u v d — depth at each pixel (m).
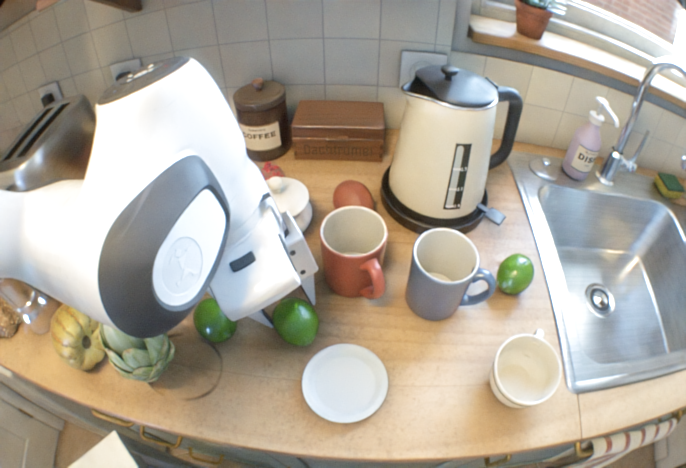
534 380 0.407
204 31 0.589
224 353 0.457
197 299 0.212
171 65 0.191
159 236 0.177
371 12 0.558
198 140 0.214
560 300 0.492
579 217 0.702
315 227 0.587
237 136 0.250
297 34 0.600
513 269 0.472
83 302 0.177
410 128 0.487
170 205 0.185
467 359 0.448
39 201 0.198
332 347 0.449
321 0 0.544
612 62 0.552
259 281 0.276
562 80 0.601
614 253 0.759
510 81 0.629
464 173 0.495
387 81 0.667
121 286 0.167
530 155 0.705
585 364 0.425
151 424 0.389
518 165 0.684
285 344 0.466
